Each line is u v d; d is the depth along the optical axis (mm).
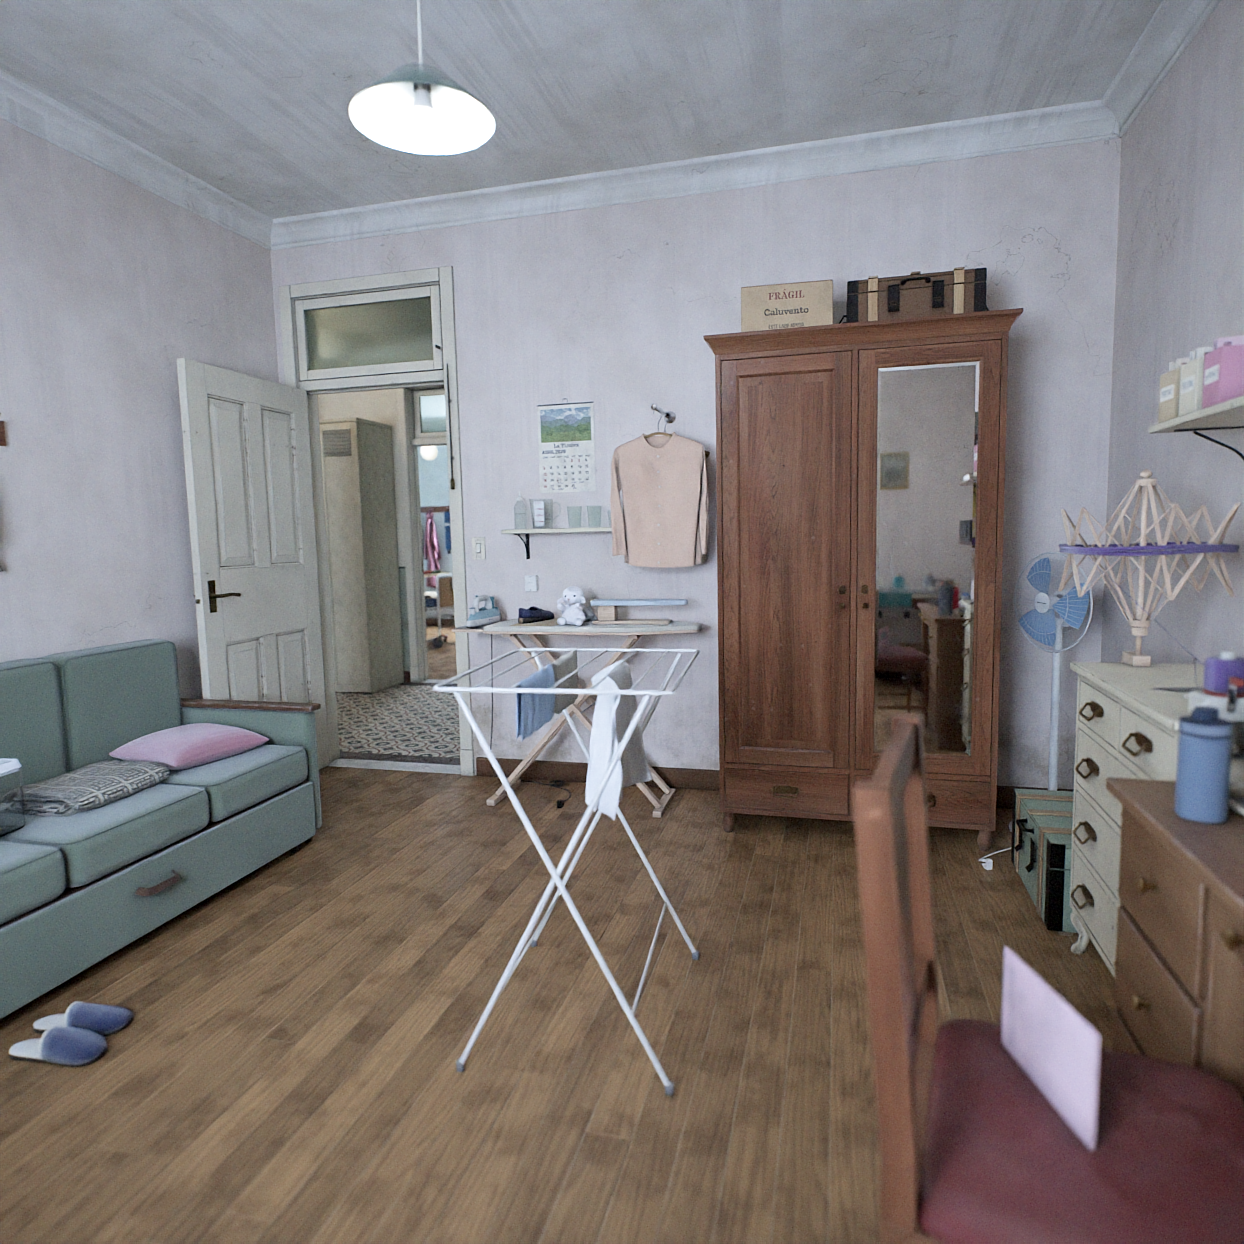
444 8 2492
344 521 6436
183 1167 1618
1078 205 3261
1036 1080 1131
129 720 3146
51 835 2307
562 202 3785
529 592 4055
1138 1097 1103
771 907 2679
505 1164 1607
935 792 3110
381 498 6665
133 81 2848
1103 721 2080
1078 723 2291
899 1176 948
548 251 3845
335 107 3048
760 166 3526
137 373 3430
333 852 3234
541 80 2898
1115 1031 1599
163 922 2554
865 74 2906
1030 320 3349
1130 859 1522
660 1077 1796
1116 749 1979
